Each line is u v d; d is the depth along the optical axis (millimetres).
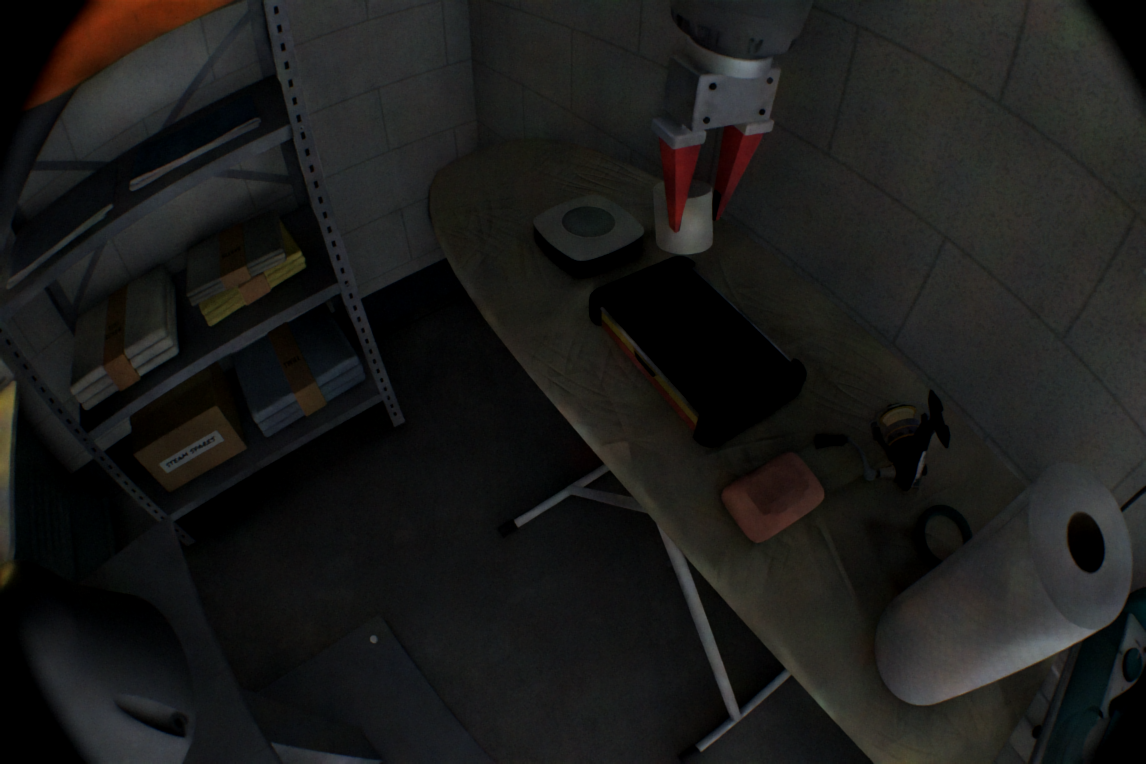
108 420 942
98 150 854
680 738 1126
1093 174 383
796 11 307
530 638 1277
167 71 869
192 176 796
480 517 1469
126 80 801
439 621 1291
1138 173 327
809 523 517
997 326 595
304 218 1341
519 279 710
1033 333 547
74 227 709
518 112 1342
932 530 507
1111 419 471
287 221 1337
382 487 1509
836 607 464
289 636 1225
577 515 1481
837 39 586
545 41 1095
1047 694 663
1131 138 316
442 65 1358
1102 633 389
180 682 401
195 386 1252
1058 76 362
